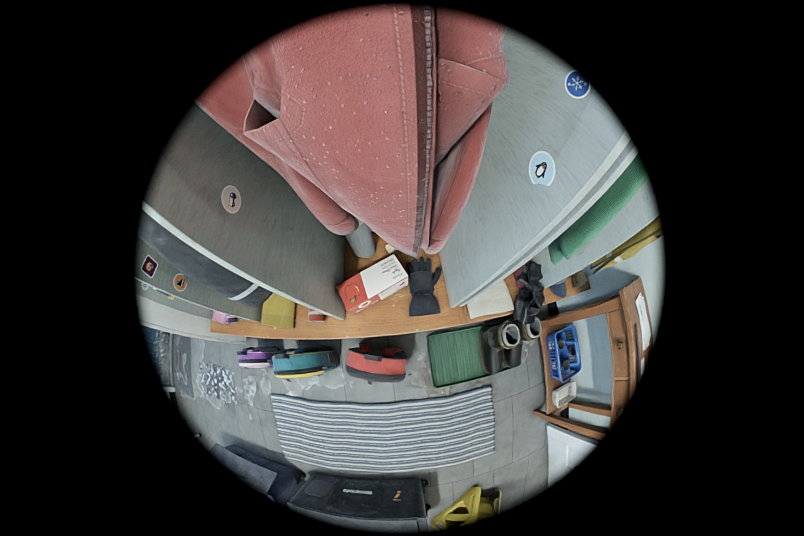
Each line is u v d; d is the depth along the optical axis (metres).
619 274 0.484
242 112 0.096
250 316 0.603
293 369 0.655
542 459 0.597
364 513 0.327
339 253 0.714
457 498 0.552
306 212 0.430
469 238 0.440
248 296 0.367
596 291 0.650
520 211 0.228
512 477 0.576
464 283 0.512
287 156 0.105
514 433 0.757
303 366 0.684
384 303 0.702
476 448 0.739
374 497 0.469
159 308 0.331
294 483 0.504
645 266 0.314
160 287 0.201
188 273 0.199
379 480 0.643
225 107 0.078
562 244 0.295
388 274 0.635
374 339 1.067
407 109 0.080
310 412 0.858
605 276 0.583
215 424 0.677
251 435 0.719
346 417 0.860
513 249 0.263
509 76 0.136
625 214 0.234
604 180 0.097
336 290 0.627
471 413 0.853
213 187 0.135
